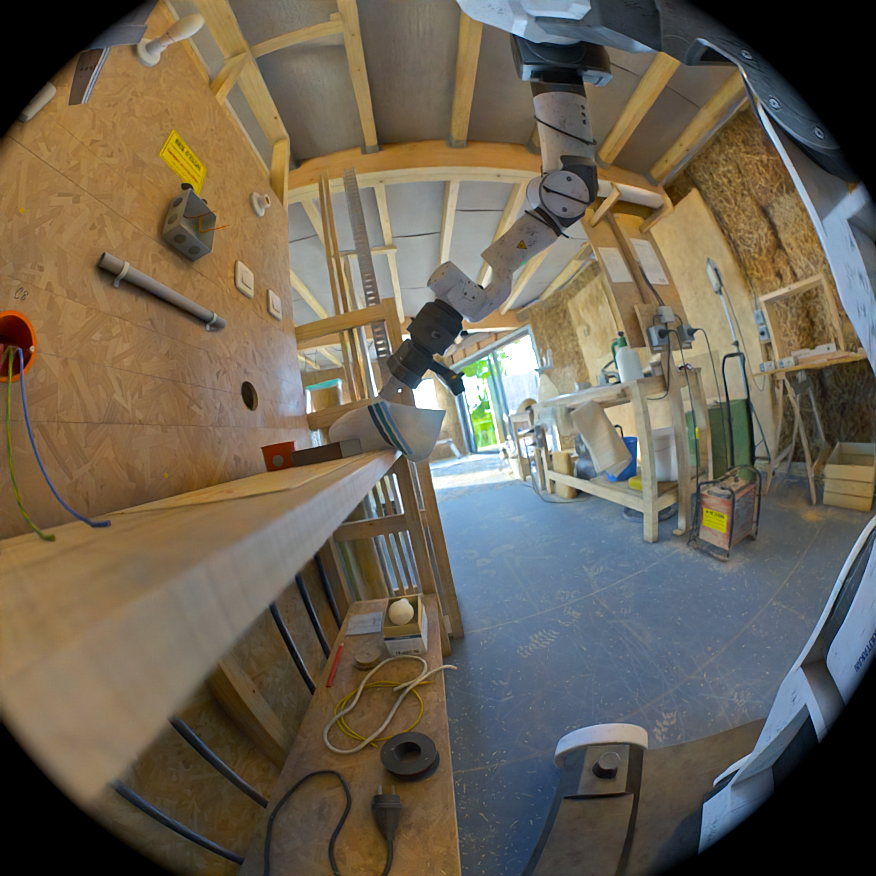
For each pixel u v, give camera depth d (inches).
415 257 118.40
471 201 82.09
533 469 146.37
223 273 18.80
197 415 15.05
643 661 19.80
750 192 22.27
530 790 9.82
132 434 9.55
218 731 8.74
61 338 5.18
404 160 53.90
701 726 7.18
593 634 28.40
